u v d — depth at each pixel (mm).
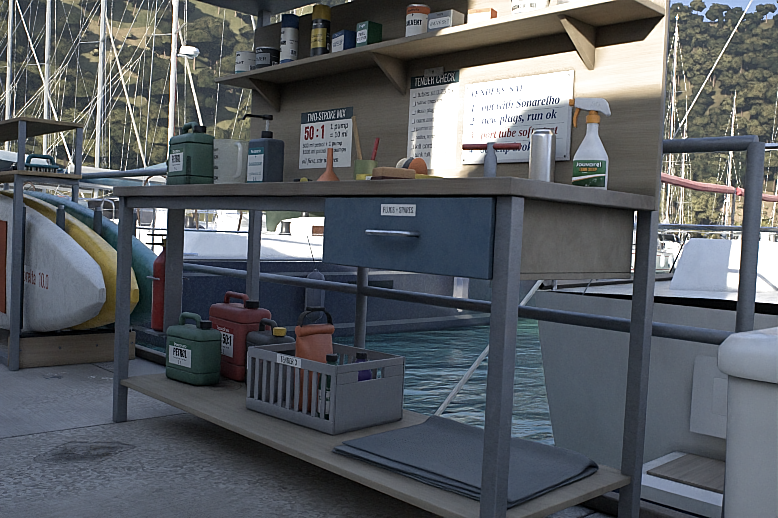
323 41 2654
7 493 2011
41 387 3285
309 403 2384
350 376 2197
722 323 2903
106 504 1976
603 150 1798
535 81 2113
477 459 1932
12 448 2404
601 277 1809
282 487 2182
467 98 2292
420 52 2362
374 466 1900
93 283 3187
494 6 2229
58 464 2275
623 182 1927
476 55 2278
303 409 2242
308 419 2226
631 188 1910
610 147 1954
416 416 2441
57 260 3385
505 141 2188
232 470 2310
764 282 3481
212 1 3014
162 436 2637
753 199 1813
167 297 2947
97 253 3550
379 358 2436
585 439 3482
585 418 3456
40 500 1976
